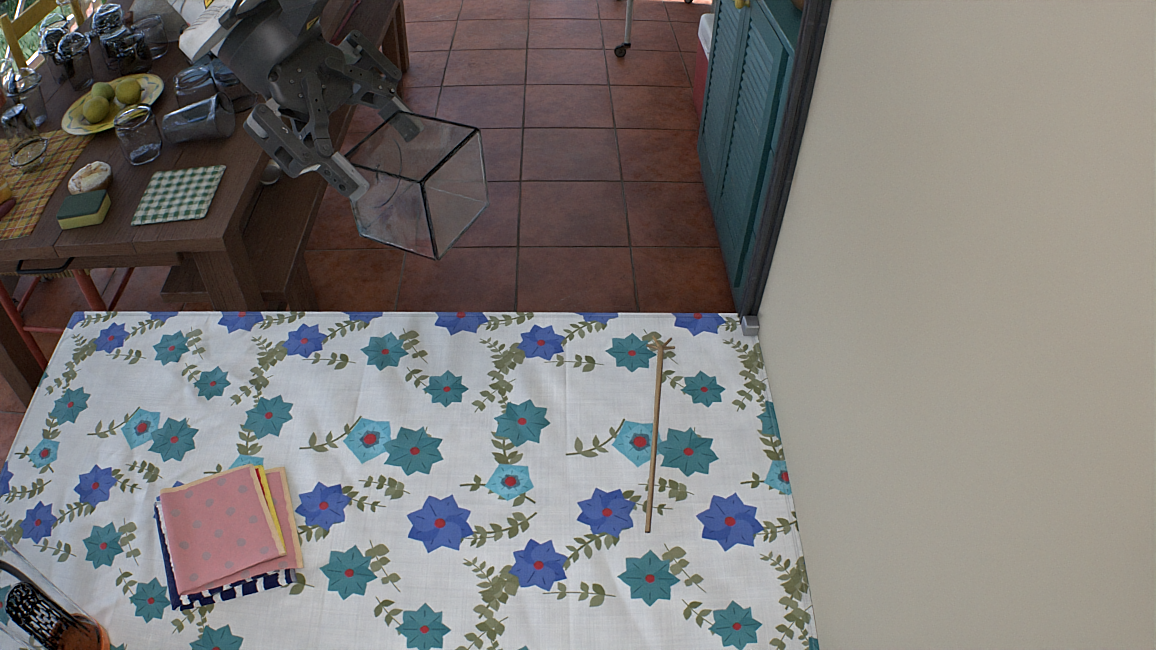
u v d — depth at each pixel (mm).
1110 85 276
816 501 704
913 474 499
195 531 712
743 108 1851
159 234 1155
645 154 2625
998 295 393
